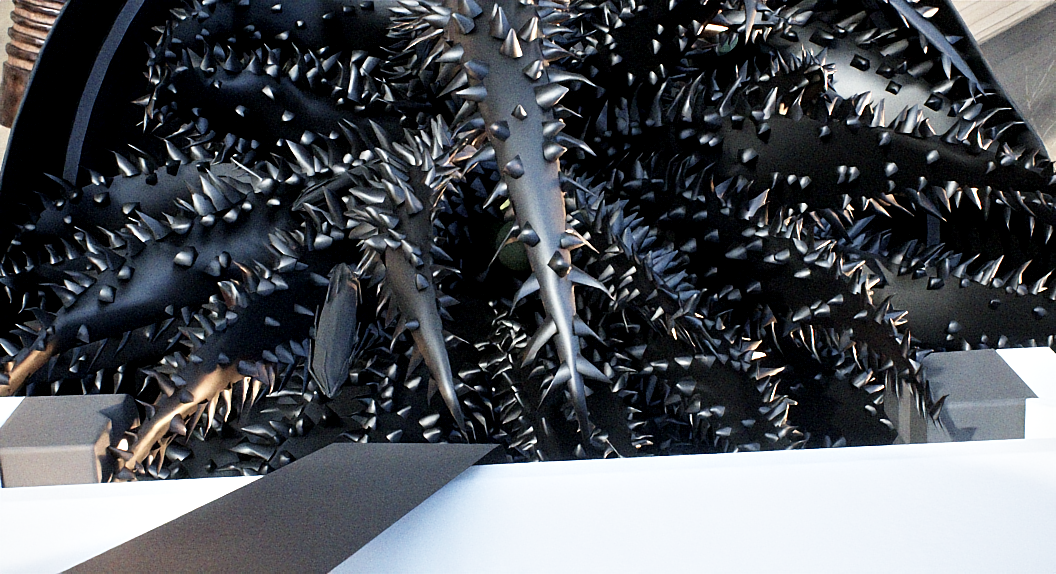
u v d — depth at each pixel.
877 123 0.190
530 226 0.133
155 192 0.234
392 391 0.198
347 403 0.218
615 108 0.218
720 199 0.197
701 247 0.203
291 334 0.188
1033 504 0.104
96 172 0.230
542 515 0.106
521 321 0.214
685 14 0.200
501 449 0.120
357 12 0.235
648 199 0.209
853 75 0.233
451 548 0.102
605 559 0.099
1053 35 0.705
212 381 0.172
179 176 0.235
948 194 0.184
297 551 0.079
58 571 0.101
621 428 0.179
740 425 0.176
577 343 0.130
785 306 0.188
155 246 0.196
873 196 0.196
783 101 0.203
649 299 0.179
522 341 0.208
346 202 0.215
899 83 0.231
